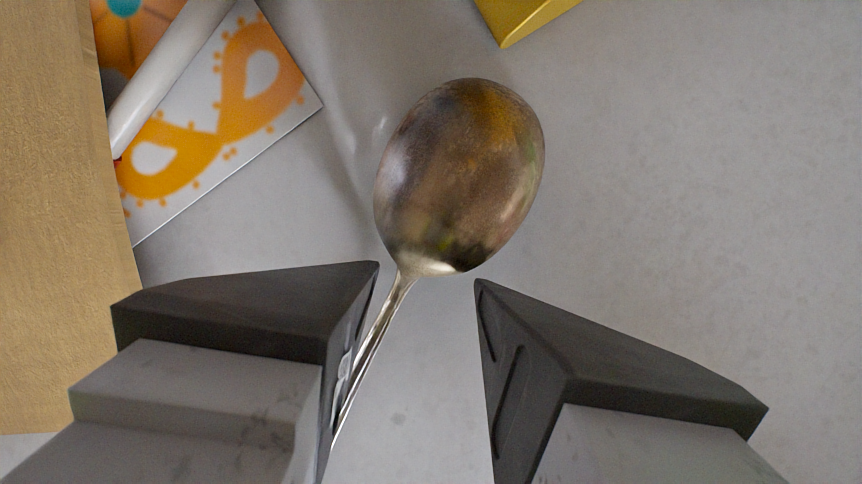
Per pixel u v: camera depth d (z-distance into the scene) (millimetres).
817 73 91
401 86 100
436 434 110
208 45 102
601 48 95
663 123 95
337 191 105
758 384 100
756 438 102
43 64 94
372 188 104
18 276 98
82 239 93
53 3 93
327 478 115
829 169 93
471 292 105
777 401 100
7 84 96
